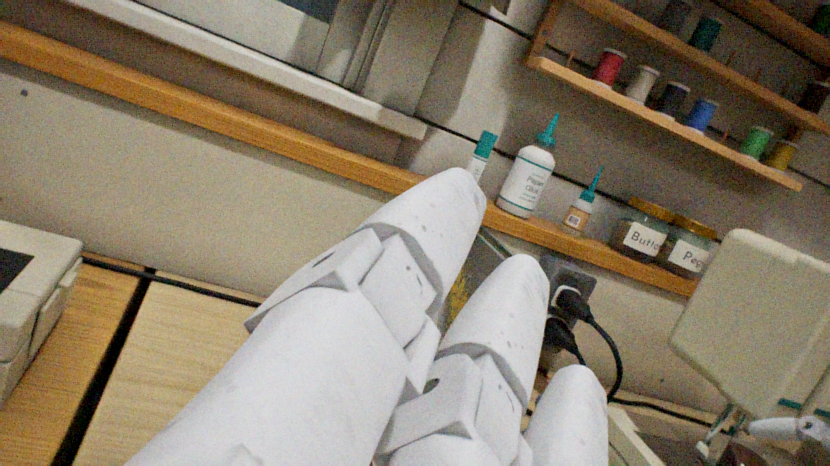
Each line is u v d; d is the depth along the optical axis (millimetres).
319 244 625
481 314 80
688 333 466
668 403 835
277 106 631
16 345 332
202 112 545
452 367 68
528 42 689
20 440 333
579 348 765
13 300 343
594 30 705
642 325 779
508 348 75
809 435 339
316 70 661
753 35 761
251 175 582
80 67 508
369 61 651
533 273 95
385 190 617
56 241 429
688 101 771
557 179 762
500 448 64
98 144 538
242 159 575
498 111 709
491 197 747
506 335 76
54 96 516
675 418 790
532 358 79
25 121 517
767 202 863
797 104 816
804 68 799
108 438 361
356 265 53
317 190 605
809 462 591
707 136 797
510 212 688
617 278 741
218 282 612
